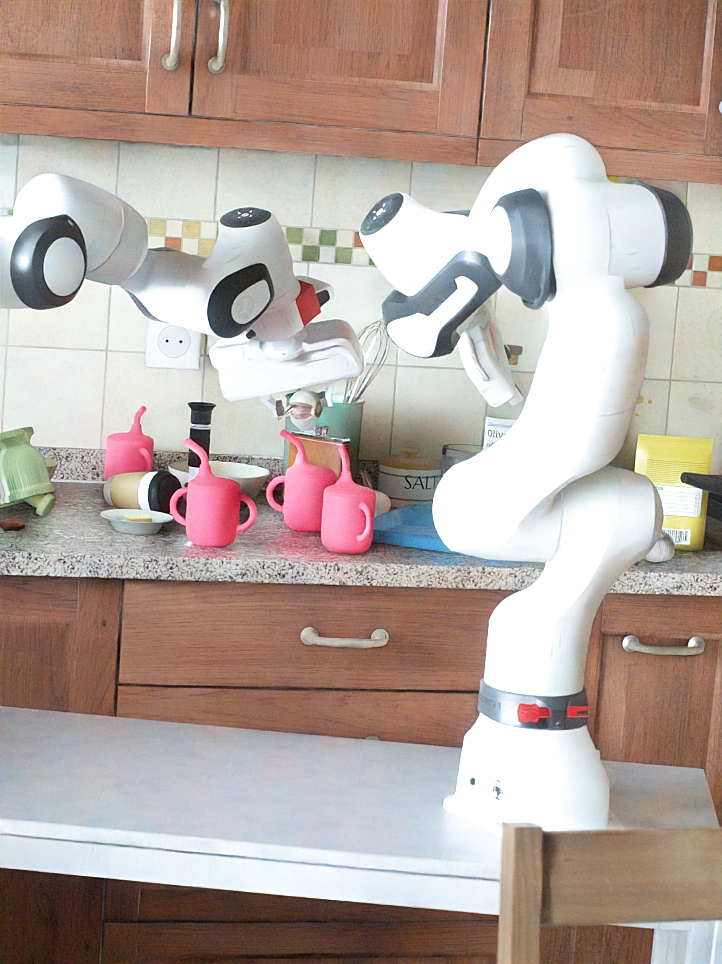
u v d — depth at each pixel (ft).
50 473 11.256
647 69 11.271
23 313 11.845
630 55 11.242
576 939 11.034
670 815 8.889
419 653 10.609
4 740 9.226
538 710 8.548
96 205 9.564
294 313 10.637
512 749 8.578
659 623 10.845
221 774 8.993
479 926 10.886
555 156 8.283
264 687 10.508
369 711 10.600
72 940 10.462
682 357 12.661
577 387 8.096
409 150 11.077
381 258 9.501
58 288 9.189
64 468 11.970
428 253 9.310
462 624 10.633
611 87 11.262
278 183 12.028
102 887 10.454
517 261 7.995
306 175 12.054
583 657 8.717
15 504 11.203
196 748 9.333
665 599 10.833
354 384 12.283
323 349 10.804
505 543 8.545
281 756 9.312
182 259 10.471
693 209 12.543
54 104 10.676
